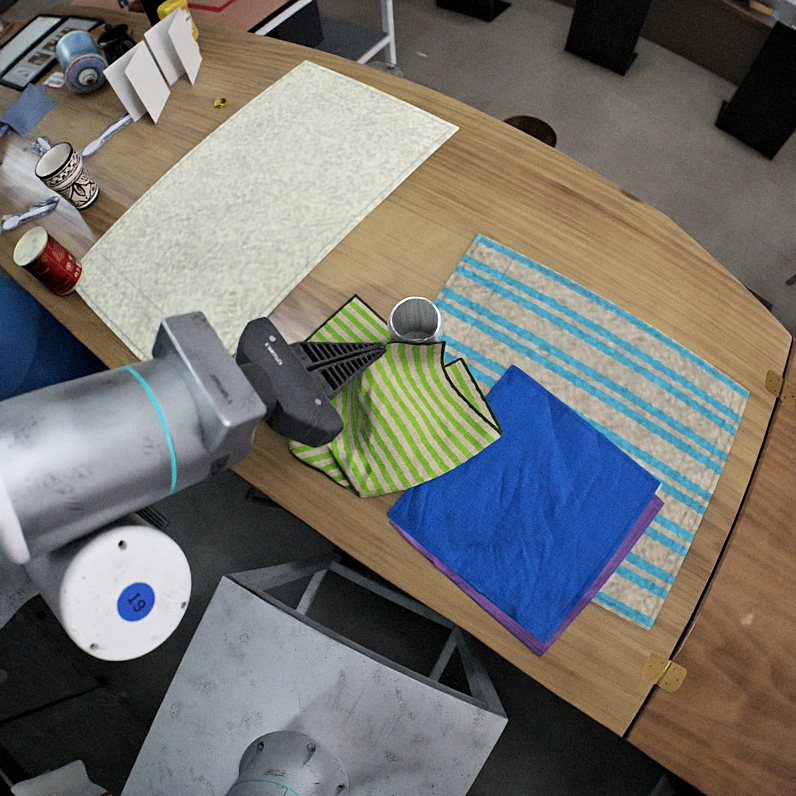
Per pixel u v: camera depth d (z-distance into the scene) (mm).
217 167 775
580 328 663
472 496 599
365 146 773
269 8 1299
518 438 618
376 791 530
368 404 575
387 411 580
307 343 461
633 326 662
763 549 565
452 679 1366
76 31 809
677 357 647
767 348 652
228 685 577
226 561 1490
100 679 1341
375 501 608
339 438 614
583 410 629
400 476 594
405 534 593
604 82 2087
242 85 848
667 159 1928
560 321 667
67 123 861
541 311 672
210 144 794
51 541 225
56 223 769
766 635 529
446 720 560
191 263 716
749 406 626
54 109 885
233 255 717
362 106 805
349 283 698
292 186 752
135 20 982
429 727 557
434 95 814
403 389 595
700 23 1928
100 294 709
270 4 1307
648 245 707
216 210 745
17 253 615
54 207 780
